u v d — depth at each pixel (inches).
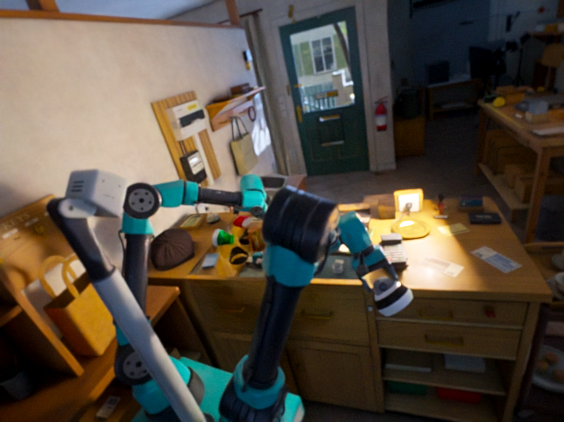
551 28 97.22
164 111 72.14
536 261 50.75
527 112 91.56
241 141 101.20
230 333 58.53
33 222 44.23
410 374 52.53
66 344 46.08
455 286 38.75
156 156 70.02
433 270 42.16
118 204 22.25
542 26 103.26
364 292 42.79
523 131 85.69
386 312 32.66
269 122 173.35
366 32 140.06
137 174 64.46
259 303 51.54
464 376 50.22
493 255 42.10
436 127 220.41
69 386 38.78
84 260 21.46
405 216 56.07
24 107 44.47
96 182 20.76
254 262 53.32
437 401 56.38
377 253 32.94
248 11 149.79
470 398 54.23
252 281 49.07
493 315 37.95
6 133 42.19
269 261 20.22
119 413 46.41
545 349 58.63
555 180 97.62
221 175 96.73
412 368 52.73
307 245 18.27
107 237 56.88
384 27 137.07
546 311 41.32
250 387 24.14
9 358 40.97
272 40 153.39
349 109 159.70
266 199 46.24
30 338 38.25
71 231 20.38
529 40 218.69
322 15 141.82
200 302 56.31
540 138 78.22
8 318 32.97
